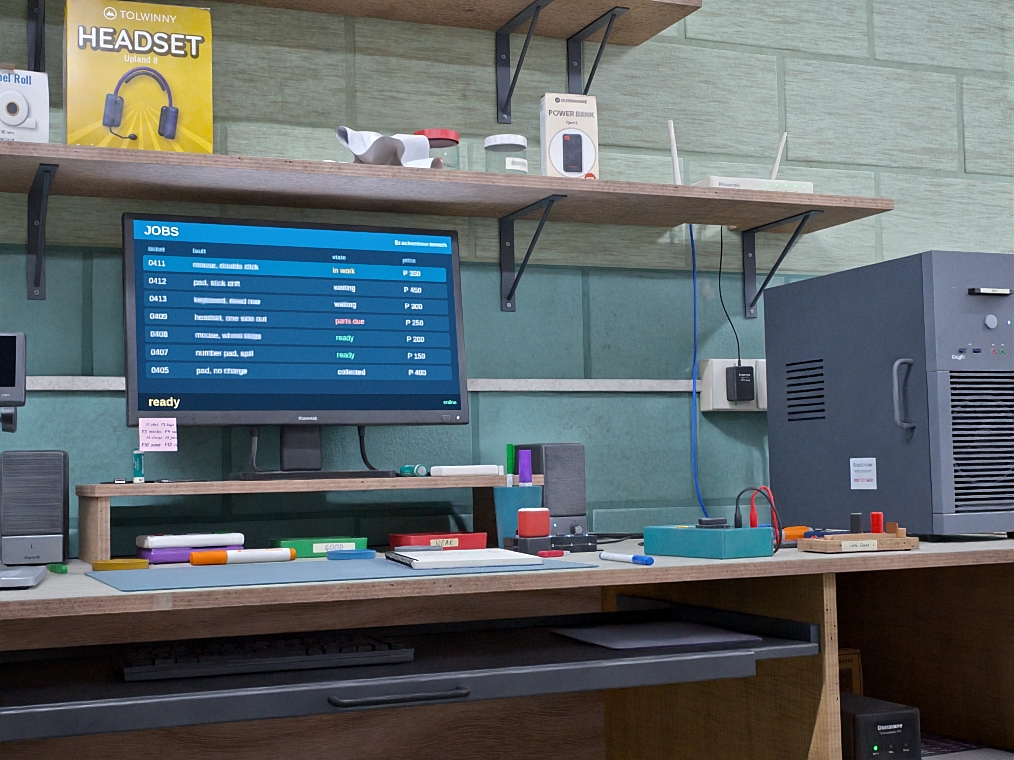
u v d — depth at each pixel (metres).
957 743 2.080
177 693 1.423
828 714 1.721
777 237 2.523
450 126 2.297
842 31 2.609
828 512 2.163
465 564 1.616
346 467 2.192
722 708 1.944
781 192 2.234
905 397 1.997
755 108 2.525
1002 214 2.725
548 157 2.216
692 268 2.455
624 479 2.376
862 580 2.377
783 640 1.747
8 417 1.604
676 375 2.426
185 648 1.614
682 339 2.436
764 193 2.222
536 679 1.547
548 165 2.214
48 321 2.038
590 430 2.357
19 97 1.861
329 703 1.455
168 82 1.958
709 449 2.442
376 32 2.259
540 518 1.846
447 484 1.977
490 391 2.293
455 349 2.154
